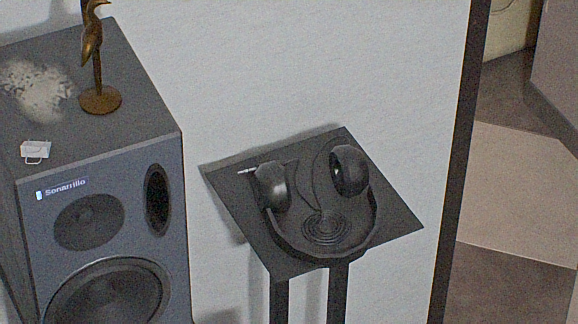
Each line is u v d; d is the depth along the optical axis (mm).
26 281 1654
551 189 3249
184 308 1774
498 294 3003
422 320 2766
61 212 1552
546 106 3383
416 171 2424
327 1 2039
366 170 1987
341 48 2121
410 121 2323
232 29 1982
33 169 1507
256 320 2486
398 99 2269
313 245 1954
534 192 3240
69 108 1583
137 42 1910
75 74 1628
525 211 3193
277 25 2021
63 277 1629
